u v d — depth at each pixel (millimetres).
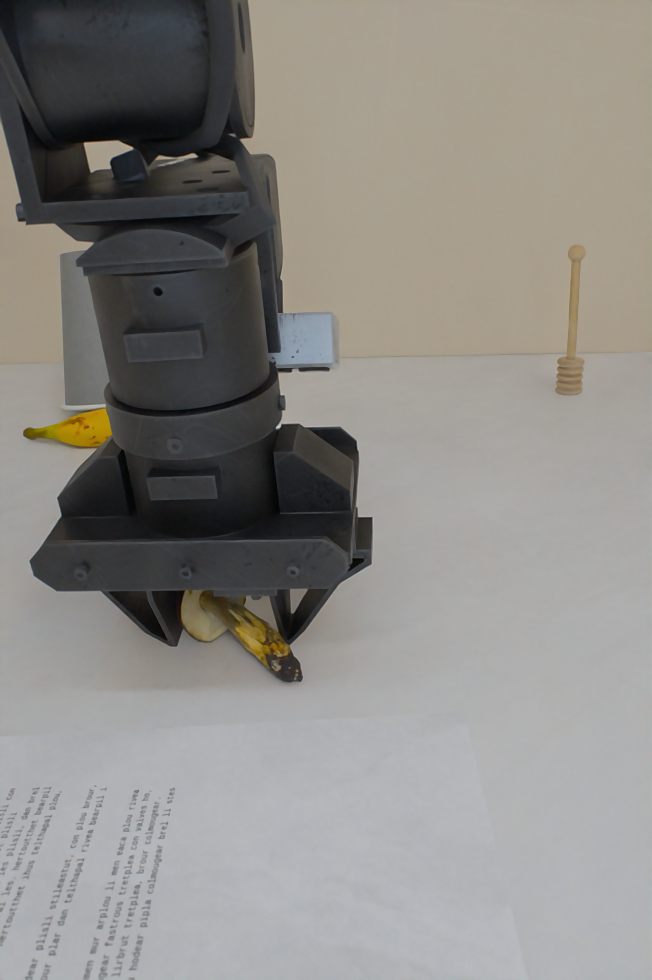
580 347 725
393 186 687
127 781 286
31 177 241
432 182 682
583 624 357
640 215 673
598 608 367
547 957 220
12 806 279
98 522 313
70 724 316
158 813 272
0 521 481
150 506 299
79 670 346
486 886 240
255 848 257
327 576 284
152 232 240
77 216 247
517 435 559
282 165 691
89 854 259
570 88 641
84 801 279
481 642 349
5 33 211
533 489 481
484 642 349
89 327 593
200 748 299
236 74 226
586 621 358
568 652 339
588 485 482
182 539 282
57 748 303
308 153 684
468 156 670
